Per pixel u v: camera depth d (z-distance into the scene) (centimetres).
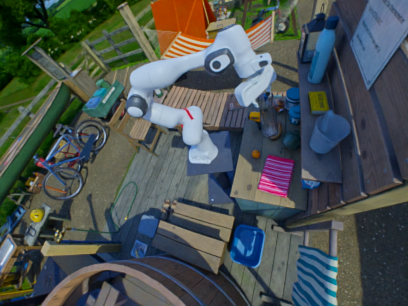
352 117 42.8
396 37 24.8
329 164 46.9
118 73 478.2
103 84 305.7
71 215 247.7
